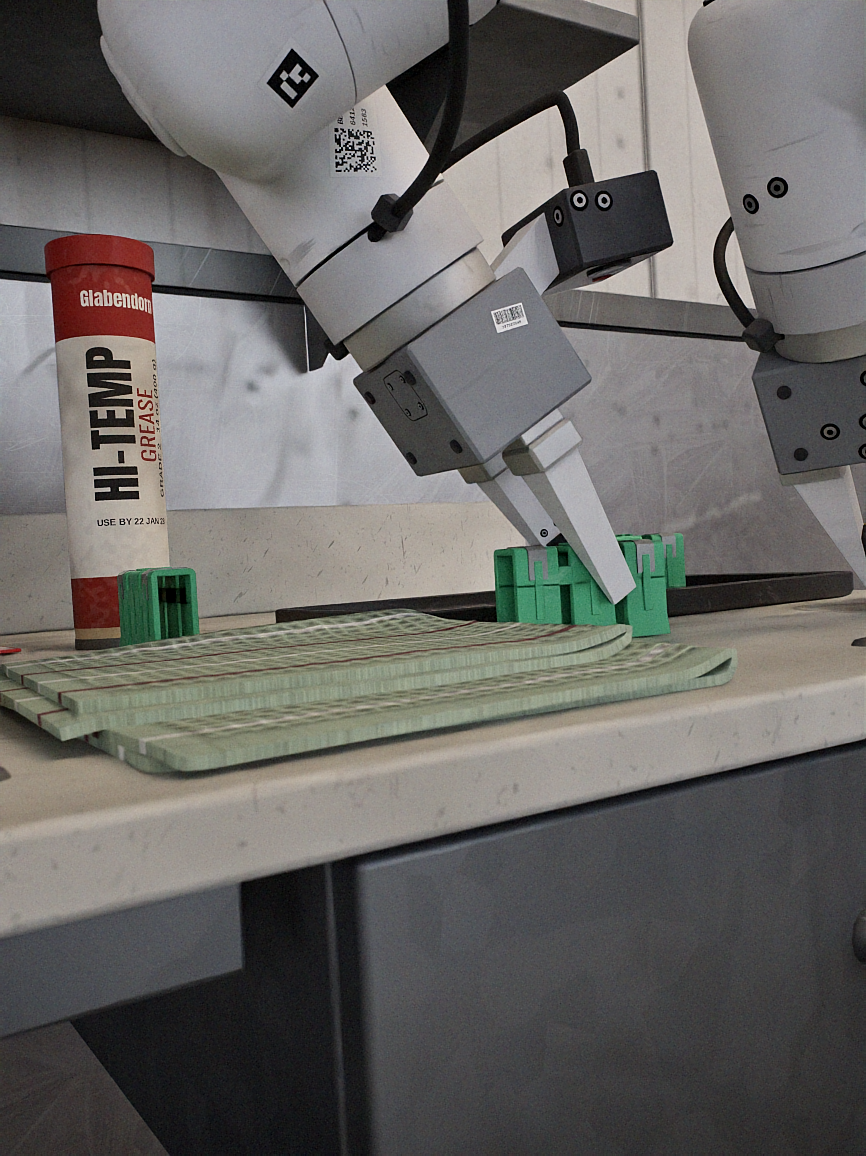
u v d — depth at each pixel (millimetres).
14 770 236
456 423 410
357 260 406
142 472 594
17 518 798
